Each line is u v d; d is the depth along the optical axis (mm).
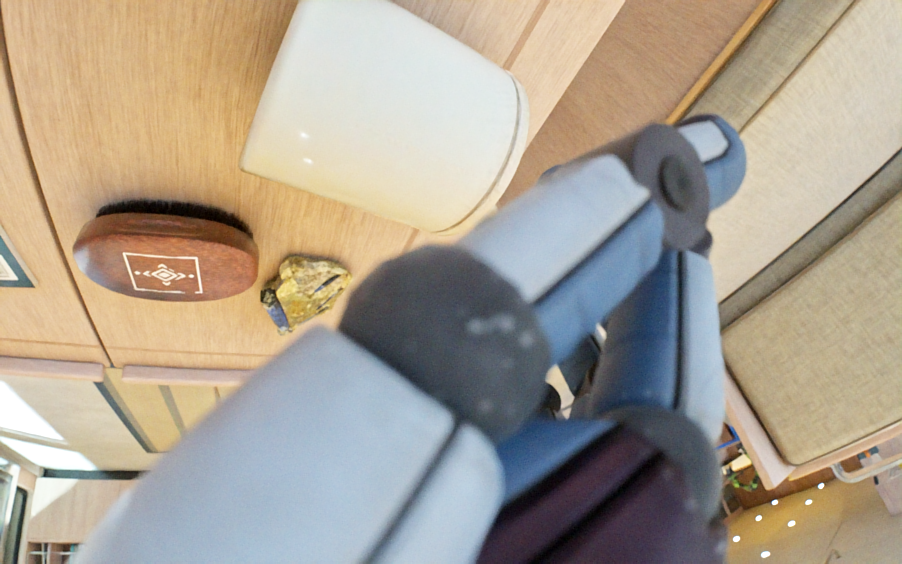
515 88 159
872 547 1699
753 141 422
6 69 128
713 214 535
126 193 202
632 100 575
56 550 1678
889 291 557
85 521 1806
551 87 224
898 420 524
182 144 191
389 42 118
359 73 115
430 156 138
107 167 185
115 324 289
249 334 350
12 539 1740
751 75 392
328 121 118
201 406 1597
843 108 400
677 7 497
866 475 603
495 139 146
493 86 145
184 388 1431
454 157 142
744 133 414
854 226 645
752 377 790
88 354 311
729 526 4179
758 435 739
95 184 190
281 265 277
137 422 1600
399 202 153
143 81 158
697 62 472
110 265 196
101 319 280
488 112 143
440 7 173
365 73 116
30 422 1389
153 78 159
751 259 706
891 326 550
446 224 171
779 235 653
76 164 177
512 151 153
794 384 705
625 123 587
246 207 238
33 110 146
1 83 129
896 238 547
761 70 380
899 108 431
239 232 228
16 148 155
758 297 829
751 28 394
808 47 333
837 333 639
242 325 336
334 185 141
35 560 1593
